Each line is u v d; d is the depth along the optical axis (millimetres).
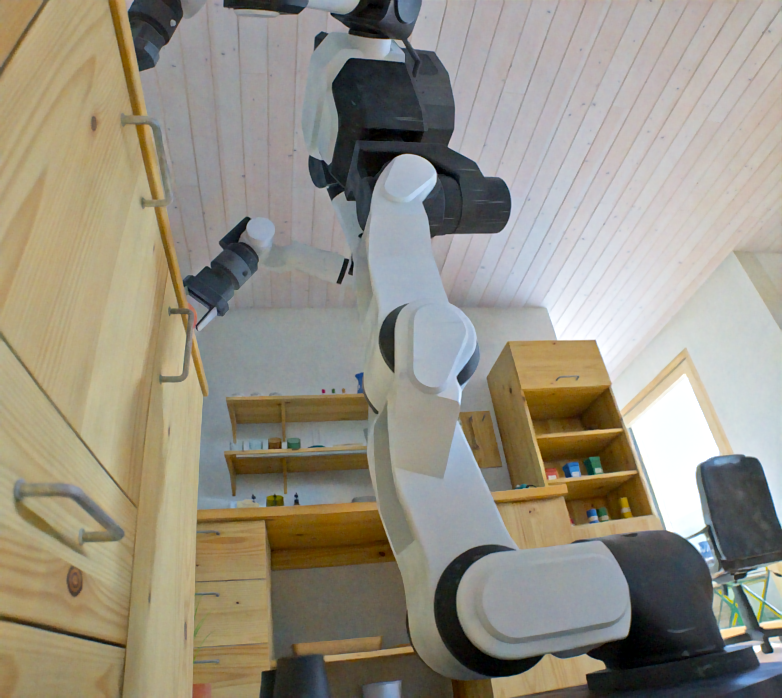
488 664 515
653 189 2963
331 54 1023
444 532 606
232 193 2654
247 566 2008
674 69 2321
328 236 2999
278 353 3280
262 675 657
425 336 698
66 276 430
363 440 3044
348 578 2601
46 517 376
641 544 648
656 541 658
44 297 387
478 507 634
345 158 1044
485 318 3692
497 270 3425
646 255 3466
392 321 736
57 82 397
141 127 636
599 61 2259
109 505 523
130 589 576
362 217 980
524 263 3398
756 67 2341
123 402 591
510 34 2122
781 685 453
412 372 662
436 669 597
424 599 580
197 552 2004
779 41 2245
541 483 2657
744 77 2382
